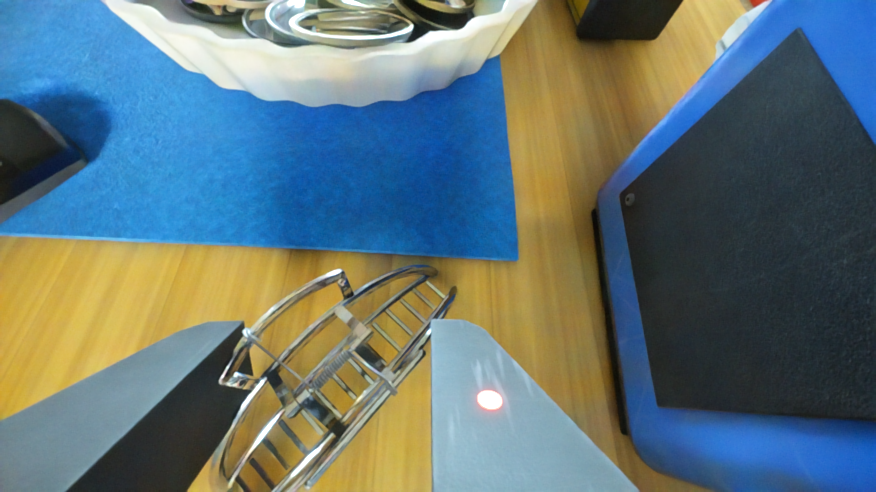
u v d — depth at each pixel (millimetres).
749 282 78
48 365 120
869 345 56
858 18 63
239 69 147
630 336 119
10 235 139
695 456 88
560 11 243
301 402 81
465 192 161
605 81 213
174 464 69
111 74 176
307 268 143
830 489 60
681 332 96
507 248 151
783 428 68
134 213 144
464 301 143
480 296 144
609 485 50
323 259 146
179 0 187
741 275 80
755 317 75
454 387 69
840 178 63
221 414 85
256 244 142
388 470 114
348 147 167
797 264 68
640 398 111
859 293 58
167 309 131
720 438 81
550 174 176
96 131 161
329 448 82
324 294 139
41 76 171
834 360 60
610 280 136
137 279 135
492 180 165
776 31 79
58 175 142
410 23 160
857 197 60
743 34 89
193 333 88
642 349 112
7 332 123
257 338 83
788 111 73
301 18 157
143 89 173
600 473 52
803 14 73
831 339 61
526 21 234
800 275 67
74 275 134
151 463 63
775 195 74
